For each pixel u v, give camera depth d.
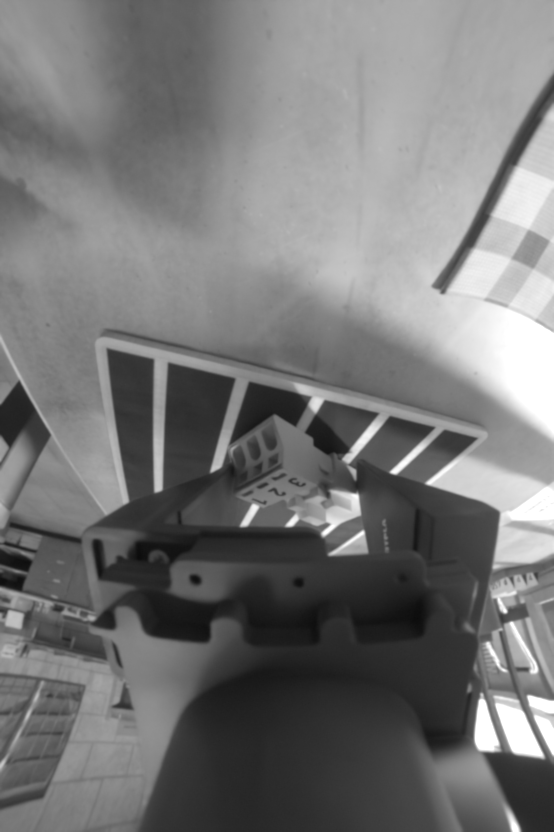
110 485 0.191
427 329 0.103
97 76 0.052
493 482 0.182
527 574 0.389
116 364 0.111
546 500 0.209
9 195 0.069
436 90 0.053
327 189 0.073
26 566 3.180
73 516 2.654
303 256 0.087
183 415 0.132
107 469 0.176
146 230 0.080
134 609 0.051
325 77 0.053
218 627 0.050
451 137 0.060
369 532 0.122
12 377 1.354
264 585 0.055
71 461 0.172
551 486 0.192
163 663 0.051
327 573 0.055
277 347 0.111
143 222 0.079
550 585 0.414
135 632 0.051
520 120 0.055
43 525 2.973
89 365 0.117
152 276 0.091
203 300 0.097
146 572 0.061
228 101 0.057
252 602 0.055
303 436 0.136
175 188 0.072
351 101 0.057
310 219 0.079
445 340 0.106
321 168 0.069
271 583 0.055
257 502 0.137
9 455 0.196
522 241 0.076
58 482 2.151
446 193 0.071
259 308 0.099
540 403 0.128
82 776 2.080
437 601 0.051
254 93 0.056
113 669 0.070
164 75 0.052
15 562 3.173
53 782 2.053
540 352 0.107
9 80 0.052
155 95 0.055
